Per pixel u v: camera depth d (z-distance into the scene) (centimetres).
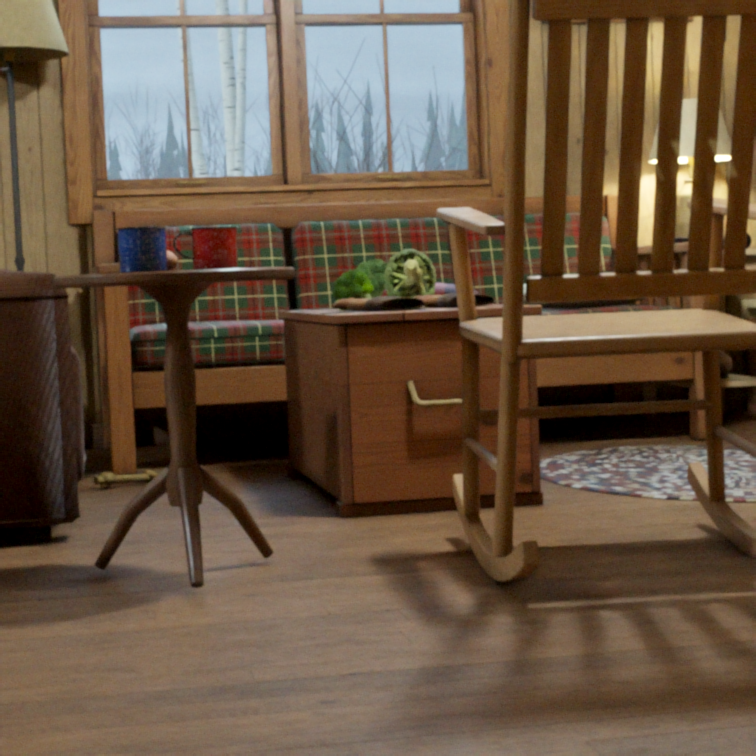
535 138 594.0
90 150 563.3
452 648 241.4
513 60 265.9
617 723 198.0
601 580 289.9
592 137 272.1
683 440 519.2
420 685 220.4
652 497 390.6
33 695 223.5
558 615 261.8
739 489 395.6
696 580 286.2
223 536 358.5
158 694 221.3
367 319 375.7
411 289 441.9
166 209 560.2
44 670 238.1
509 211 274.9
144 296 545.9
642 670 223.7
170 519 388.4
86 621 272.1
